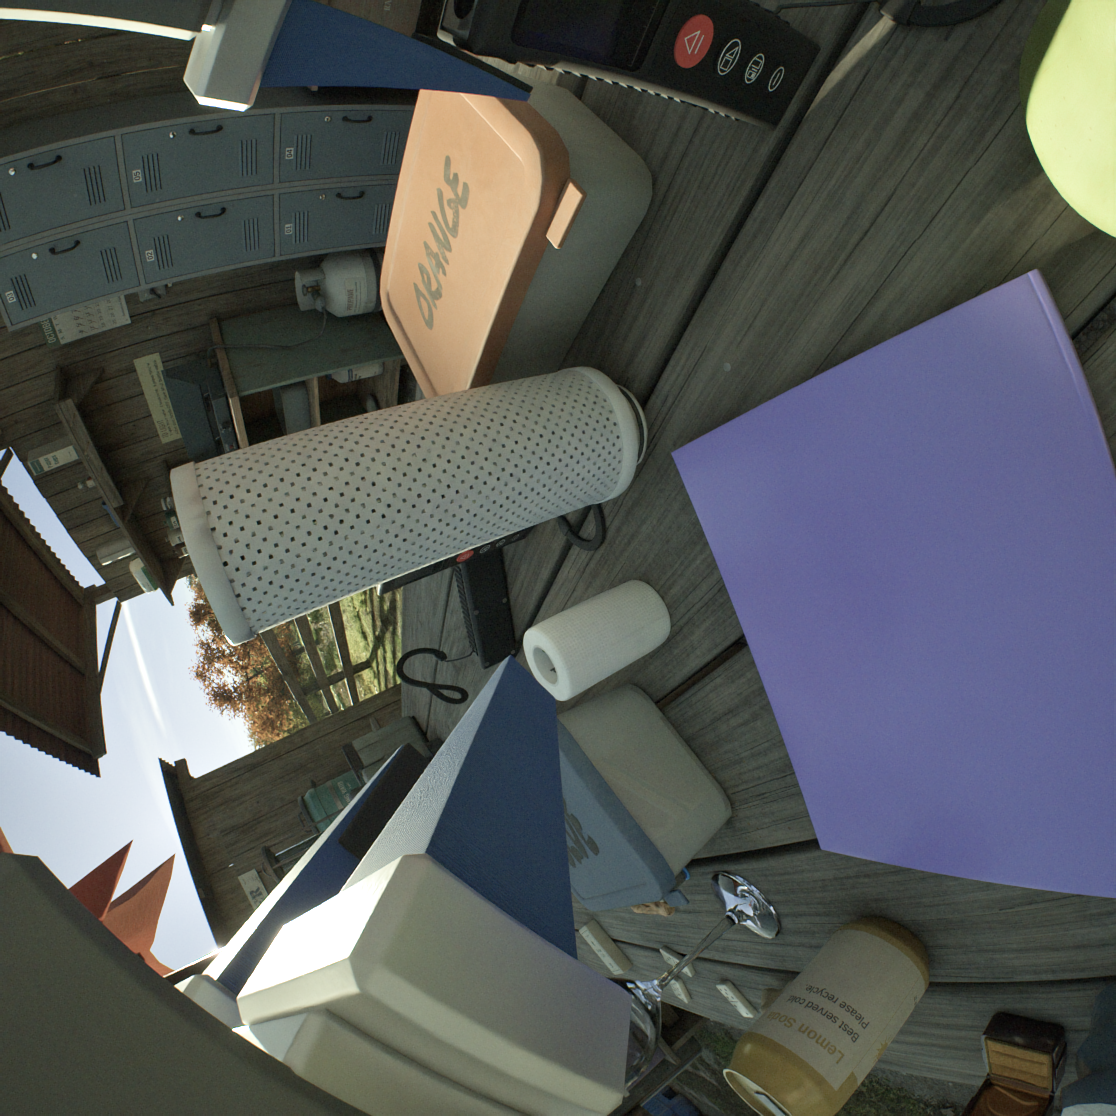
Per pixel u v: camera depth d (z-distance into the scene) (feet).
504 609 1.578
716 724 1.032
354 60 0.243
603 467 0.808
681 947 1.634
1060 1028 0.544
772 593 0.763
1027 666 0.494
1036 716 0.498
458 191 0.668
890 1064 0.947
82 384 5.459
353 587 0.638
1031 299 0.373
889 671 0.647
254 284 6.540
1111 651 0.412
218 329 6.368
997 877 0.585
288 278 6.846
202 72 0.185
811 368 0.619
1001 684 0.525
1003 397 0.430
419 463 0.629
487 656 1.606
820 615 0.708
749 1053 0.657
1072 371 0.369
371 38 0.236
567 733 1.034
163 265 4.411
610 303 0.839
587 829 1.083
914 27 0.336
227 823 8.286
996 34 0.286
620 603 0.985
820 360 0.606
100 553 7.395
